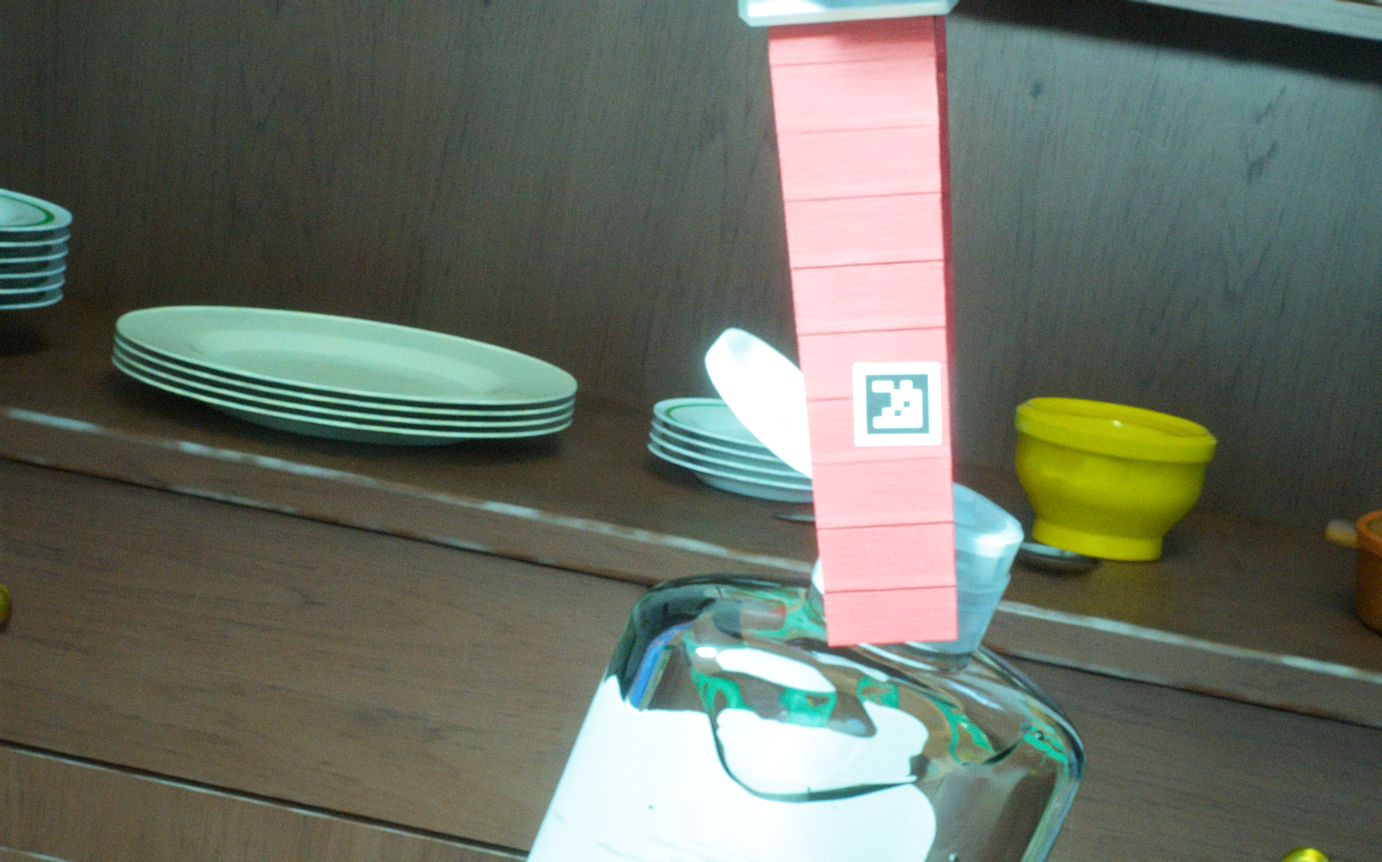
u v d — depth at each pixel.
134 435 2.225
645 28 2.585
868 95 0.550
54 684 2.276
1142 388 2.539
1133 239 2.528
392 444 2.301
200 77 2.661
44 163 2.695
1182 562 2.320
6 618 2.278
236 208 2.667
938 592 0.573
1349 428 2.511
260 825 2.257
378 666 2.228
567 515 2.175
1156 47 2.509
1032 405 2.327
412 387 2.375
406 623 2.221
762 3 0.543
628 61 2.591
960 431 2.570
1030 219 2.542
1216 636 2.110
